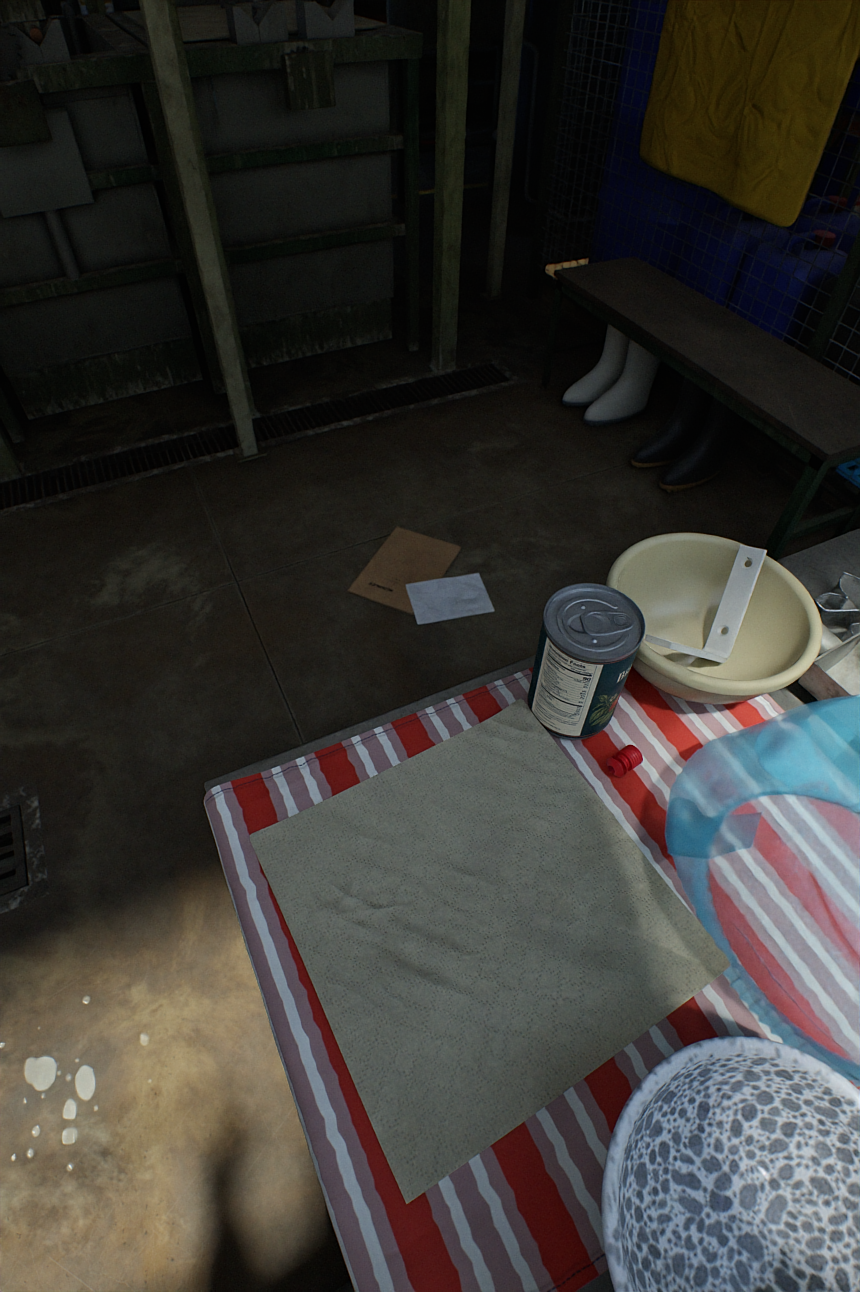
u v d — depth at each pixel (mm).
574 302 2707
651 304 1999
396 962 392
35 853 1301
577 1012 375
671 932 403
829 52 1384
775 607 517
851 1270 286
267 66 1795
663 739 495
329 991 381
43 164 1763
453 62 1802
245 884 418
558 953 396
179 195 1929
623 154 2319
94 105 1770
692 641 542
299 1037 364
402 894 419
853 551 636
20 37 1541
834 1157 309
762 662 507
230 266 2233
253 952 396
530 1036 367
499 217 2728
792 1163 321
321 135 2068
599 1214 316
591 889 421
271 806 457
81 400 2356
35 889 1254
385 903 415
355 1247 306
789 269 1894
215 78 1846
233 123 1944
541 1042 365
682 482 2055
